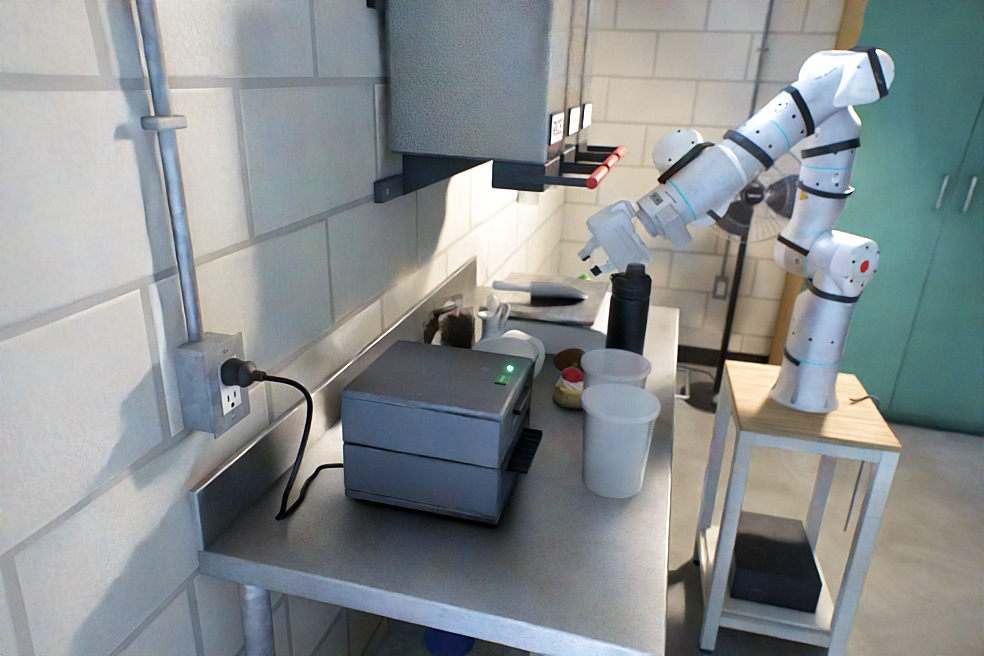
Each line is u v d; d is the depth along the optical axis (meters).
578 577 0.856
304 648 1.250
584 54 1.504
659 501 1.013
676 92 3.201
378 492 0.965
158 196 0.751
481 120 1.211
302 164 1.025
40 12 0.602
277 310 1.006
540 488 1.030
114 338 0.717
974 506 2.535
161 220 0.760
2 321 0.597
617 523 0.960
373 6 1.150
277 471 1.025
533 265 2.917
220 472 0.889
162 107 0.717
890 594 2.084
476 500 0.926
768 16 2.986
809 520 2.019
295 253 1.034
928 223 2.735
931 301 2.833
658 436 1.192
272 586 0.867
